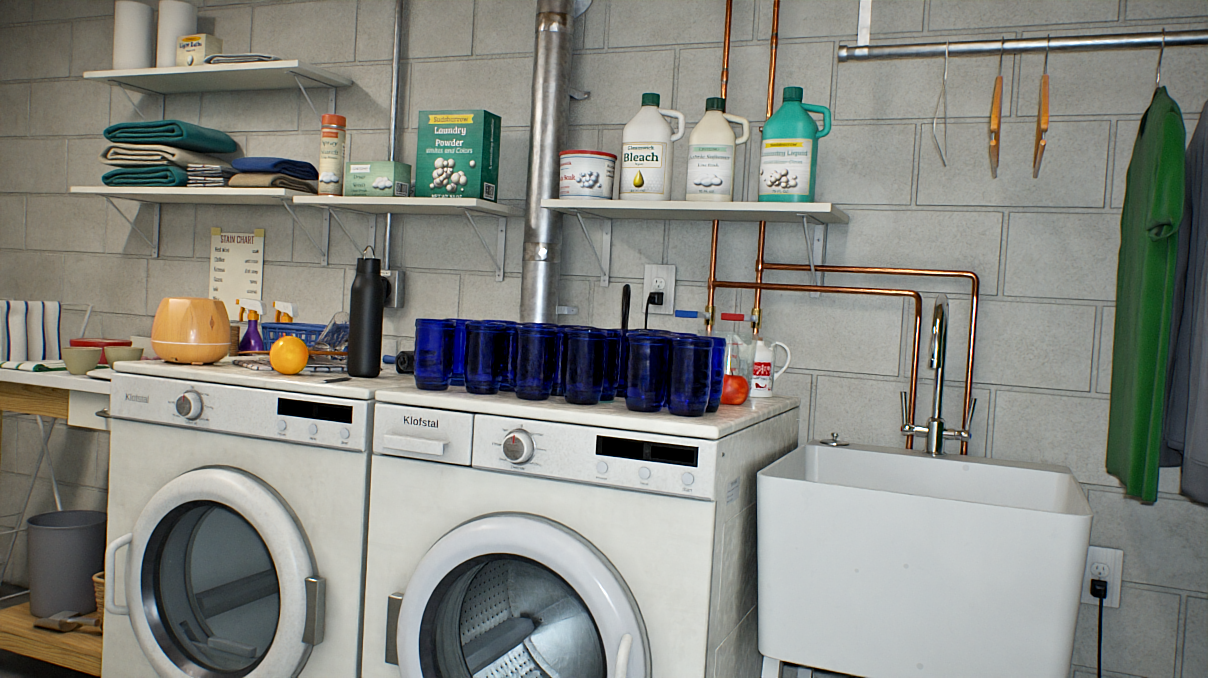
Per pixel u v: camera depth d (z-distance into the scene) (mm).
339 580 1871
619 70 2527
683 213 2277
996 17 2167
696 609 1587
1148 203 1626
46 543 2709
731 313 2348
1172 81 2033
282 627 1868
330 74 2767
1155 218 1560
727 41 2372
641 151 2284
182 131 2824
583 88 2567
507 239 2663
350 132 2872
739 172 2403
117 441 2102
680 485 1589
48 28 3369
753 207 2115
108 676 2121
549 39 2477
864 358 2289
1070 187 2112
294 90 2948
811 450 2172
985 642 1602
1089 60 2094
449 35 2729
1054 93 2122
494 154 2539
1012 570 1578
